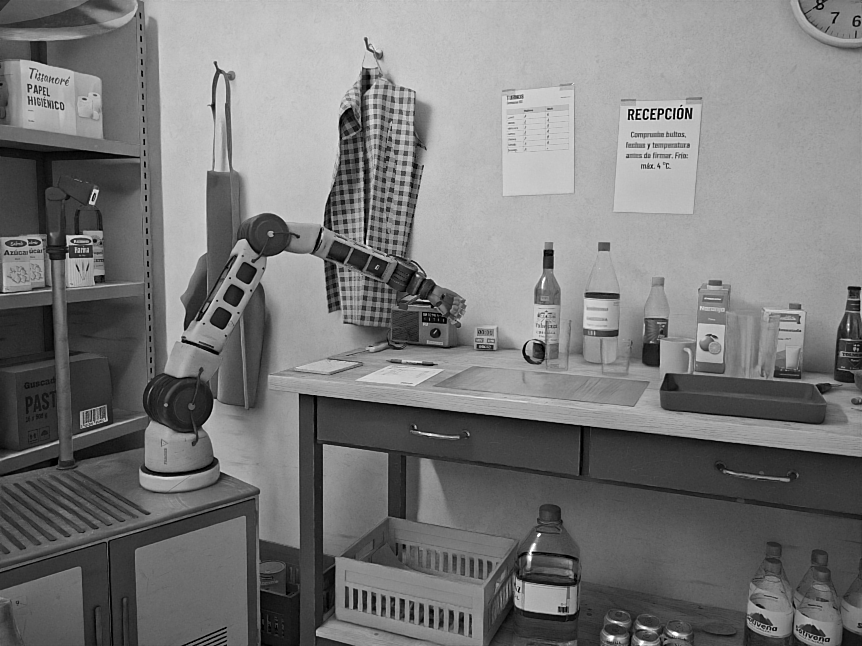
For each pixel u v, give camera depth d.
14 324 2.823
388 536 2.175
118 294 2.504
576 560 1.854
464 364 1.949
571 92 2.079
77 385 2.404
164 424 1.795
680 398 1.462
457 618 1.789
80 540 1.501
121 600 1.575
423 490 2.386
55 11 1.464
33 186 2.864
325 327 2.464
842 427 1.369
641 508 2.125
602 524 2.173
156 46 2.612
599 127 2.062
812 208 1.882
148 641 1.626
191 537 1.680
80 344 2.896
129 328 2.791
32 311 2.891
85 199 1.835
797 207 1.895
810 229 1.889
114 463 1.977
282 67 2.427
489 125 2.181
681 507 2.081
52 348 2.859
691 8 1.942
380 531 2.122
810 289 1.902
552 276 2.031
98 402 2.486
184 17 2.554
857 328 1.758
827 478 1.388
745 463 1.441
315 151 2.412
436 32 2.214
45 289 2.298
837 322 1.886
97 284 2.513
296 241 1.949
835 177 1.856
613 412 1.473
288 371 1.822
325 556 2.480
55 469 1.923
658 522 2.110
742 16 1.899
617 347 1.986
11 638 0.940
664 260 2.032
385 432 1.738
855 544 1.922
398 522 2.157
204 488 1.799
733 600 2.053
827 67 1.838
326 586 2.492
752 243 1.943
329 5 2.340
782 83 1.879
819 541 1.954
